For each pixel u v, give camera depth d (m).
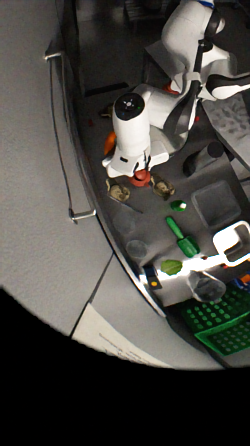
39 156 0.294
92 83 1.819
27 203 0.170
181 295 0.503
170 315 0.496
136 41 2.238
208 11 0.713
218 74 0.663
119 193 0.686
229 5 3.112
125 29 2.286
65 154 0.505
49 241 0.169
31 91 0.338
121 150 0.486
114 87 1.400
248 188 1.727
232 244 0.700
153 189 0.737
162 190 0.745
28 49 0.342
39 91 0.399
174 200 0.756
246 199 0.835
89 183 0.604
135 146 0.469
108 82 1.880
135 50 2.169
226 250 0.679
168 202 0.745
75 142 0.426
